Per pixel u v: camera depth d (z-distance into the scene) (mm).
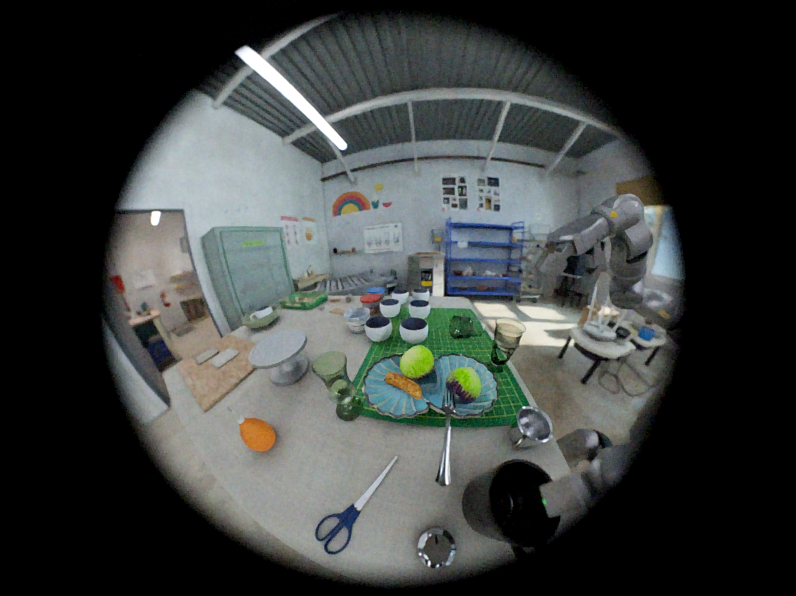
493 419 216
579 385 743
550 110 759
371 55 579
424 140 2337
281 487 110
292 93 558
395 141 2365
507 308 2482
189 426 132
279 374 340
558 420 585
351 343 524
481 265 3146
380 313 760
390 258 3539
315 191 2900
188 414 155
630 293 102
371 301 715
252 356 290
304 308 860
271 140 1456
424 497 117
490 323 2059
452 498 109
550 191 2076
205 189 861
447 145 2291
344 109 1279
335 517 88
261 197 1664
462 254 3158
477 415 203
